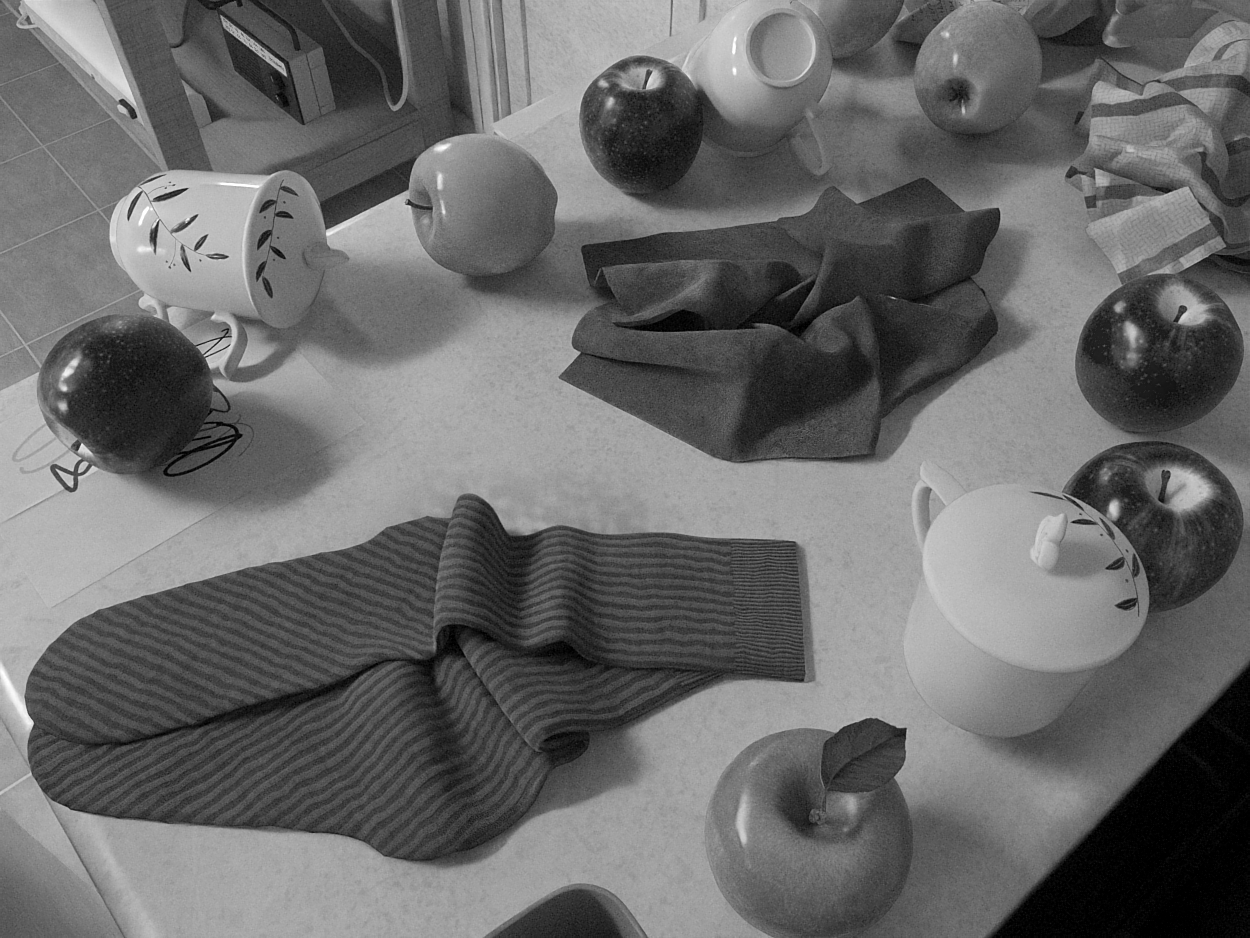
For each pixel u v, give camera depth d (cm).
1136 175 69.7
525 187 64.1
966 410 62.9
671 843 48.4
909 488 59.7
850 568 56.7
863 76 81.6
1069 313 67.5
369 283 68.6
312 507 58.7
